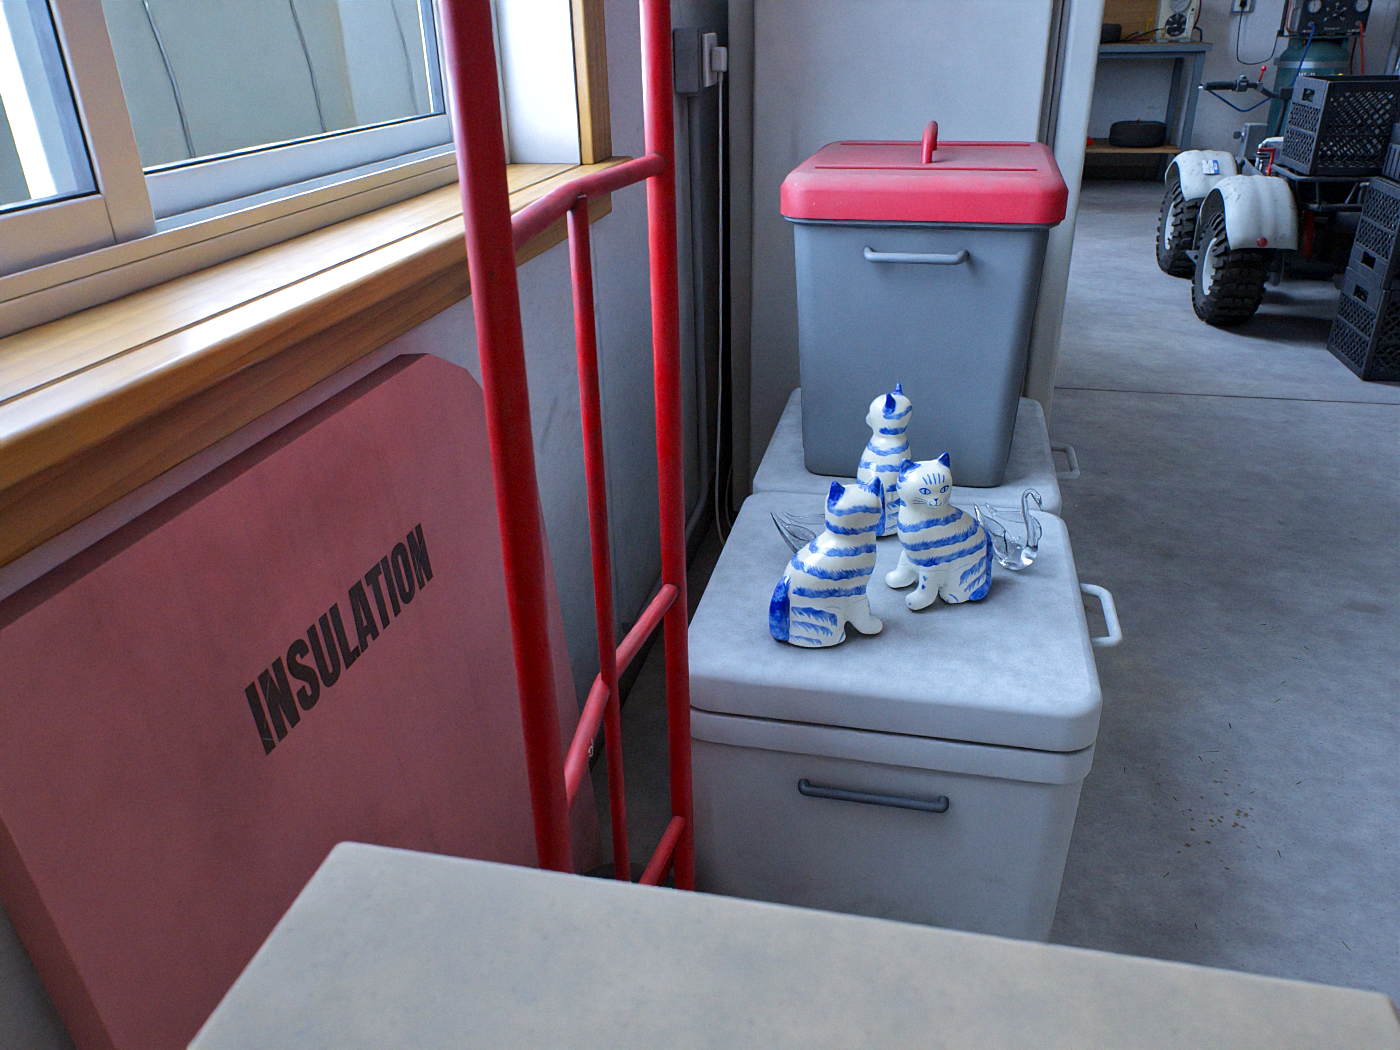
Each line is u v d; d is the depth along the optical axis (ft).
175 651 2.093
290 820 2.456
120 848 1.957
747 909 1.028
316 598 2.553
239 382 2.323
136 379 1.906
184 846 2.119
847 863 3.878
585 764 2.407
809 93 6.140
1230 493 8.115
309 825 2.528
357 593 2.724
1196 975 0.948
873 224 4.412
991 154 4.920
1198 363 11.066
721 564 4.302
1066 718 3.379
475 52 1.517
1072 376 10.759
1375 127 10.524
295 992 0.950
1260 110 21.742
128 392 1.879
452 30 1.505
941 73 5.949
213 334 2.160
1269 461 8.665
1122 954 4.192
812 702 3.564
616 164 4.567
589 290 2.230
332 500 2.617
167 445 2.118
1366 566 7.026
